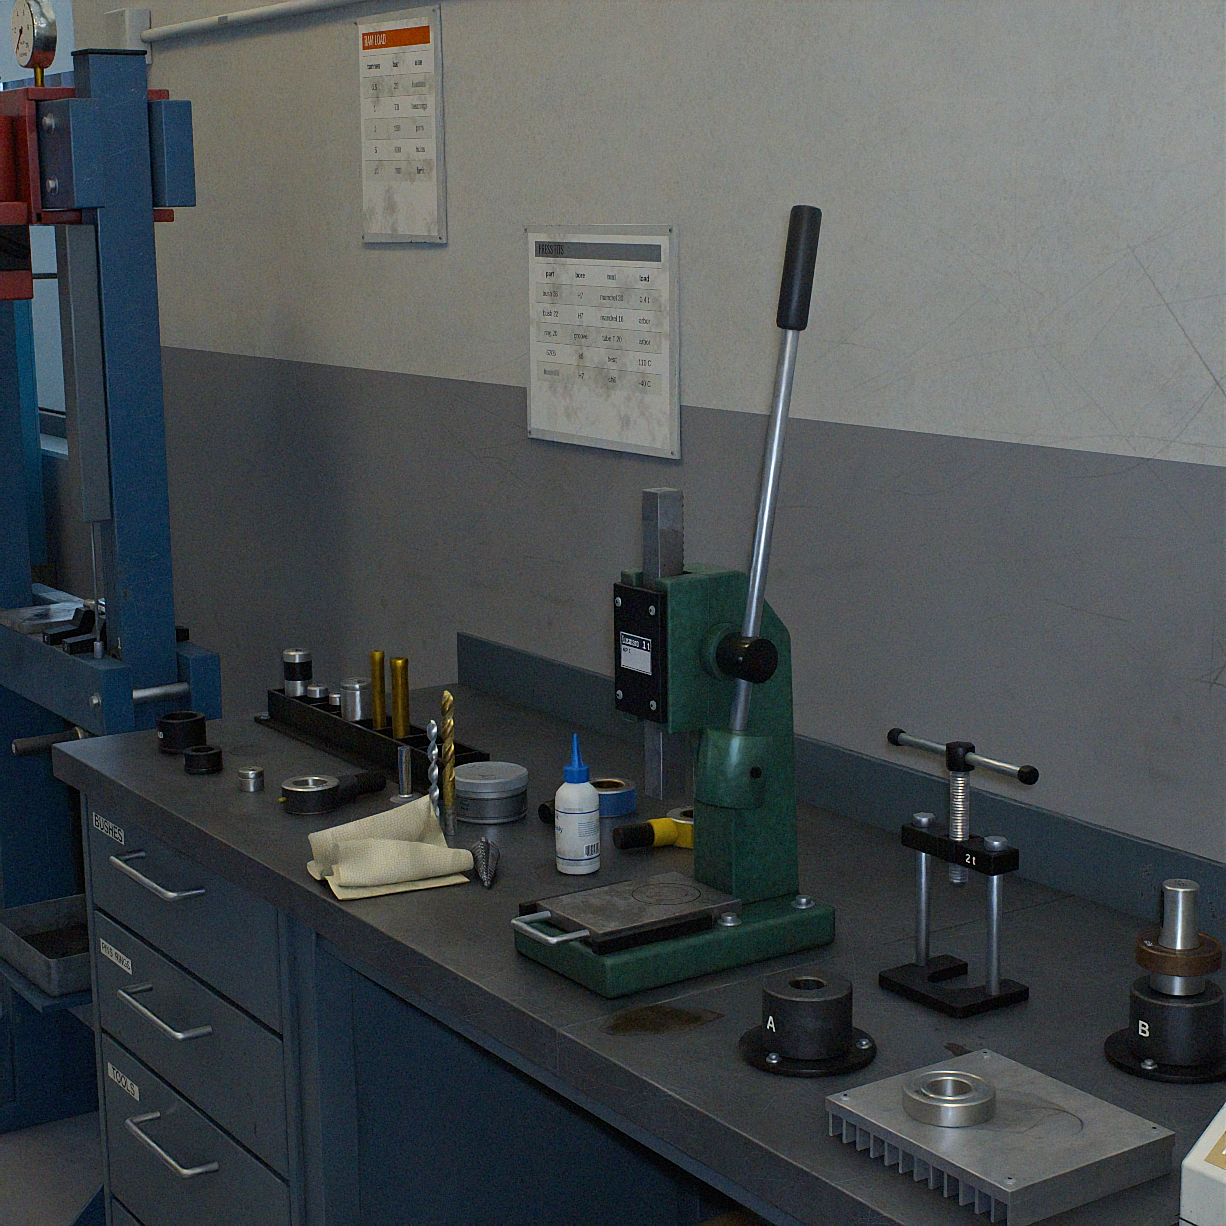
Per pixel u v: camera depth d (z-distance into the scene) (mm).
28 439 4119
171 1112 2522
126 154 2895
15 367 3460
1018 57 1965
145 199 2918
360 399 3119
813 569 2296
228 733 2679
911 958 1845
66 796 4256
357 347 3108
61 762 2614
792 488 2310
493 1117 2364
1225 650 1843
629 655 1821
